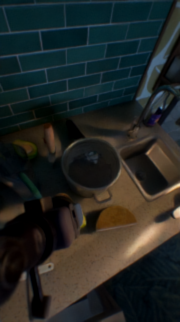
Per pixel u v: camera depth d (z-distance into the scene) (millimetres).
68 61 496
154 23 521
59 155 604
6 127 601
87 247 453
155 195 554
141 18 487
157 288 1151
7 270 116
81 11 402
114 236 475
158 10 490
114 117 740
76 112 711
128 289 1132
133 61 614
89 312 865
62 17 395
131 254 454
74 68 526
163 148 695
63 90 580
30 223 176
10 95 503
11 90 491
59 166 580
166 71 739
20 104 547
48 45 433
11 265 120
